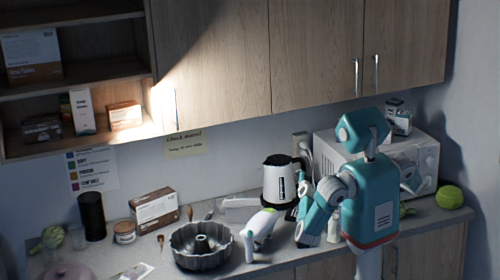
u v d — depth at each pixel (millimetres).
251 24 2429
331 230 2624
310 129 3088
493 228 2798
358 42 2625
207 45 2398
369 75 2704
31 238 2778
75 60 2536
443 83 2947
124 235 2669
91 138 2428
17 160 2306
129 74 2371
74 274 2415
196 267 2470
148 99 2558
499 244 2779
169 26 2320
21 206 2718
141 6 2319
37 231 2786
